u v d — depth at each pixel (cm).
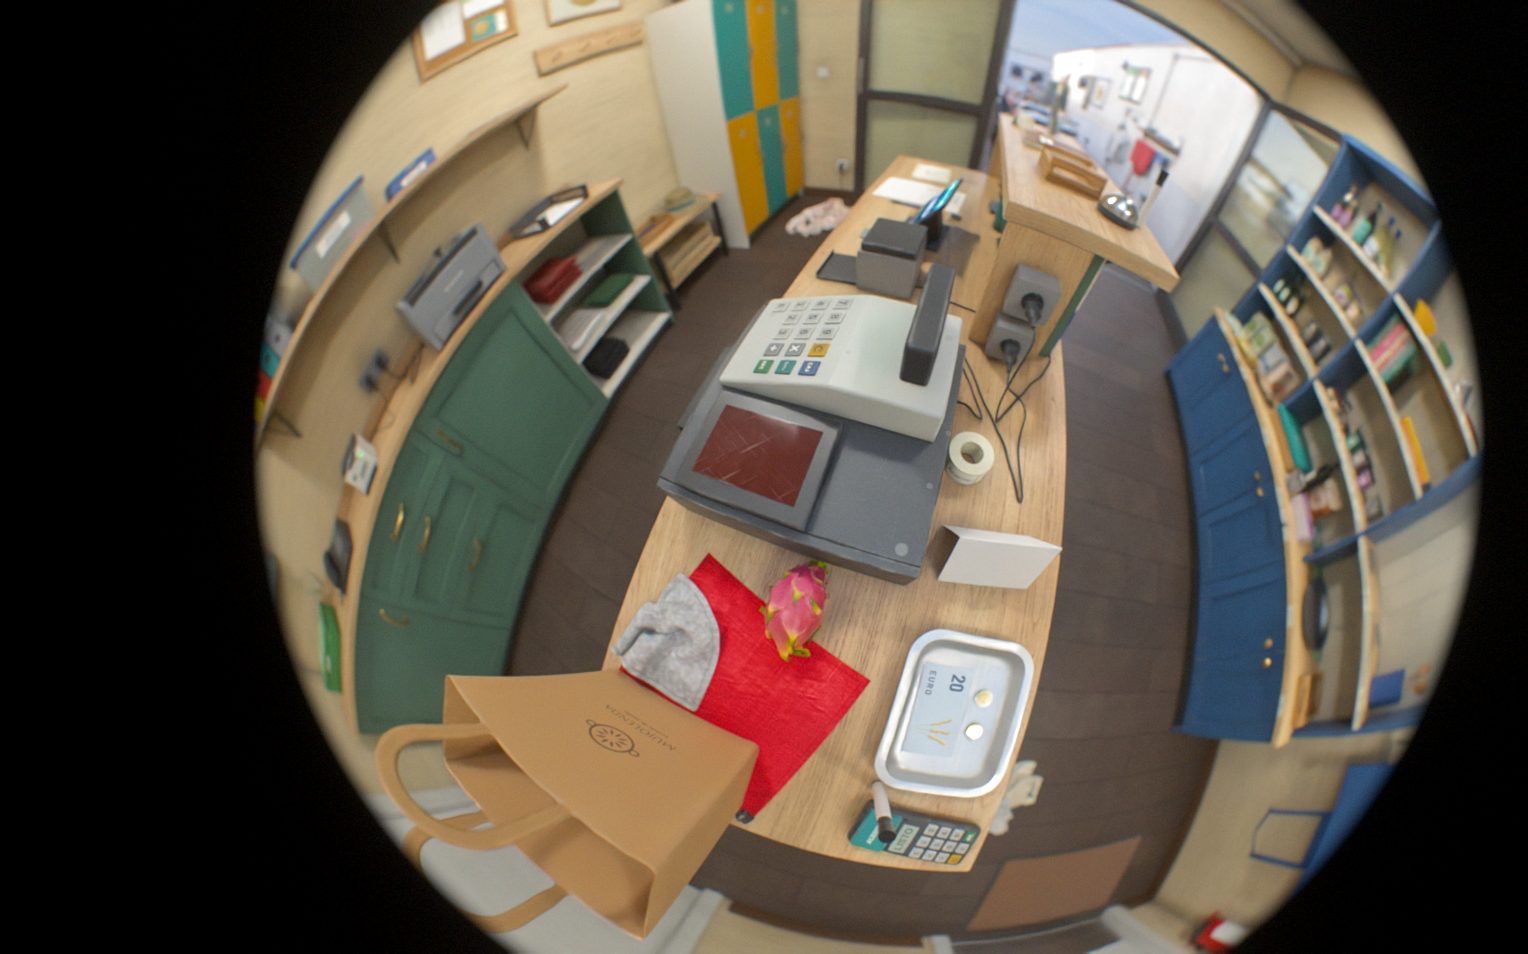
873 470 42.0
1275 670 46.1
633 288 133.8
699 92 107.2
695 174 156.9
